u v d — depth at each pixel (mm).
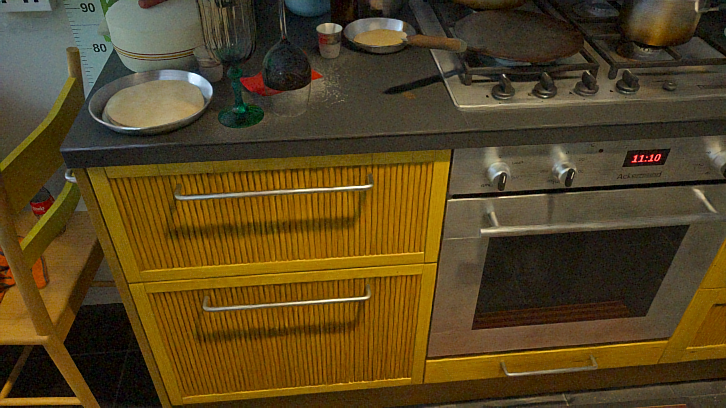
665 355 1439
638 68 1099
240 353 1266
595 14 1298
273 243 1073
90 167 911
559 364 1416
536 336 1334
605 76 1072
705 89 1036
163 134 916
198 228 1031
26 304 1113
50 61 1430
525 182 1038
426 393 1532
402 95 1021
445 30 1156
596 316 1311
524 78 1063
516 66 1026
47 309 1225
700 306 1326
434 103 1000
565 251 1165
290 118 957
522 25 1136
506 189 1044
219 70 1041
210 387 1333
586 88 1002
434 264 1148
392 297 1201
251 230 1046
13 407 1547
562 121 957
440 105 995
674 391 1603
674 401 1577
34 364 1652
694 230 1163
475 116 967
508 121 956
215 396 1353
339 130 930
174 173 949
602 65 1107
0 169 934
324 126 939
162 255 1063
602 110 987
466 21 1142
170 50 1030
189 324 1191
